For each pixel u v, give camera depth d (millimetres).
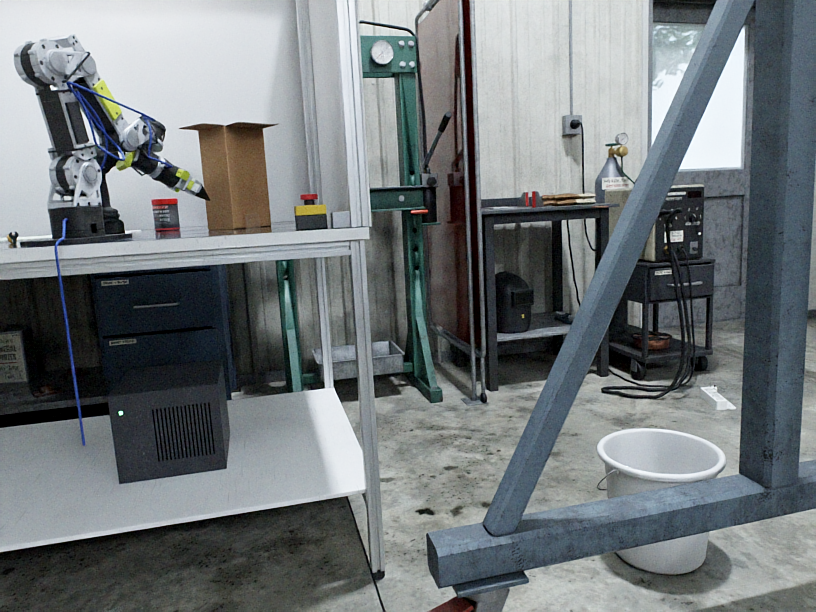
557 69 3444
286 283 2825
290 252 1362
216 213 1713
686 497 1259
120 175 2113
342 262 3301
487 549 1135
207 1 2101
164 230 1864
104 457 1793
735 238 4136
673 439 1643
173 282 2474
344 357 3149
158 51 2086
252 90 2179
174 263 1298
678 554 1456
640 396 2736
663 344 3074
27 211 2058
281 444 1825
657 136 1159
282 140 2229
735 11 1118
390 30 3200
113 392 1600
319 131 2156
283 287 2824
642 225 1135
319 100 2075
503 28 3352
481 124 3400
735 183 4056
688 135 1131
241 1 2128
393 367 2911
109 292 2419
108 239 1353
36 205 2062
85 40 2027
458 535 1161
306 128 2206
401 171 2935
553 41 3426
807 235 1208
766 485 1284
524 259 3583
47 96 1280
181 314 2500
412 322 3005
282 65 2192
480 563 1136
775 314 1223
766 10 1171
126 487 1588
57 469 1723
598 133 3563
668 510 1228
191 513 1434
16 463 1779
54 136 1312
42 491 1588
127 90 2080
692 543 1456
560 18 3425
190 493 1536
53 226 1311
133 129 1461
